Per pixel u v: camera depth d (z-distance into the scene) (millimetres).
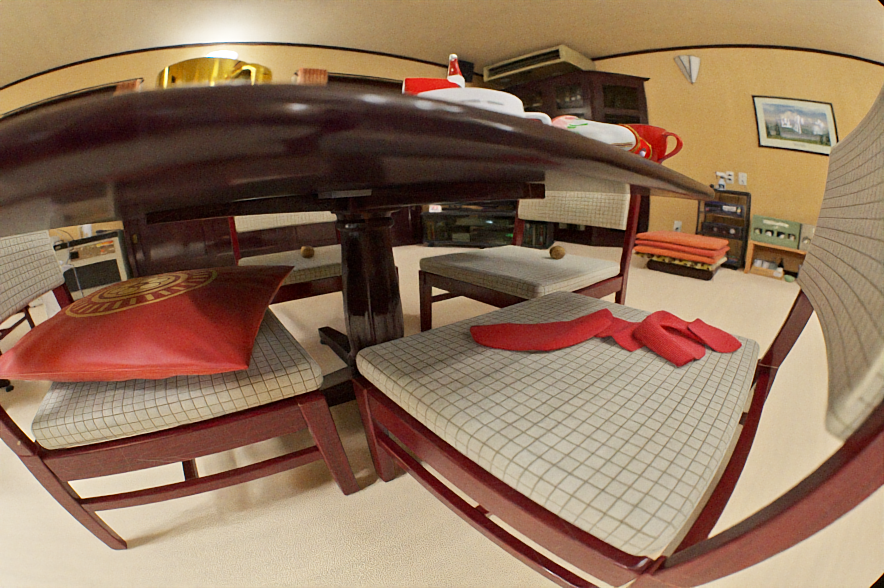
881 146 56
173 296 350
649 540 128
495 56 2762
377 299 652
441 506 437
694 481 161
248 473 344
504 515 231
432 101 119
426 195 435
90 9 525
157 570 207
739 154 1859
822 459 295
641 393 279
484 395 306
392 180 297
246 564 279
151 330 275
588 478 190
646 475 179
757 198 1865
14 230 105
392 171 192
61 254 1407
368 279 637
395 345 425
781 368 677
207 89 71
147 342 261
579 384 308
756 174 1800
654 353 354
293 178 187
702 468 172
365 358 400
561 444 229
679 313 1207
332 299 1530
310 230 2539
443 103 122
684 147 2246
